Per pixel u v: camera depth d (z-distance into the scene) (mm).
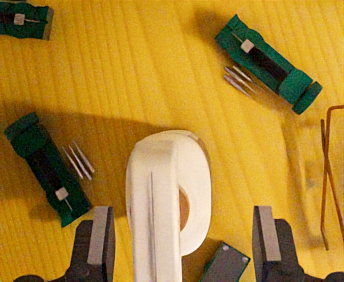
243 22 638
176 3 642
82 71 637
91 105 640
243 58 639
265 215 290
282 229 290
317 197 666
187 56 646
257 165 659
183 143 491
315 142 663
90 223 283
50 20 623
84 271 249
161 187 382
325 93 661
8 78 630
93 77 639
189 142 497
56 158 628
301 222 666
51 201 630
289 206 664
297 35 655
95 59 638
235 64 651
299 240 667
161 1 640
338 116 663
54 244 645
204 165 499
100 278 249
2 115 632
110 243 277
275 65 631
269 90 655
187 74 647
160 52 643
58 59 634
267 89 655
